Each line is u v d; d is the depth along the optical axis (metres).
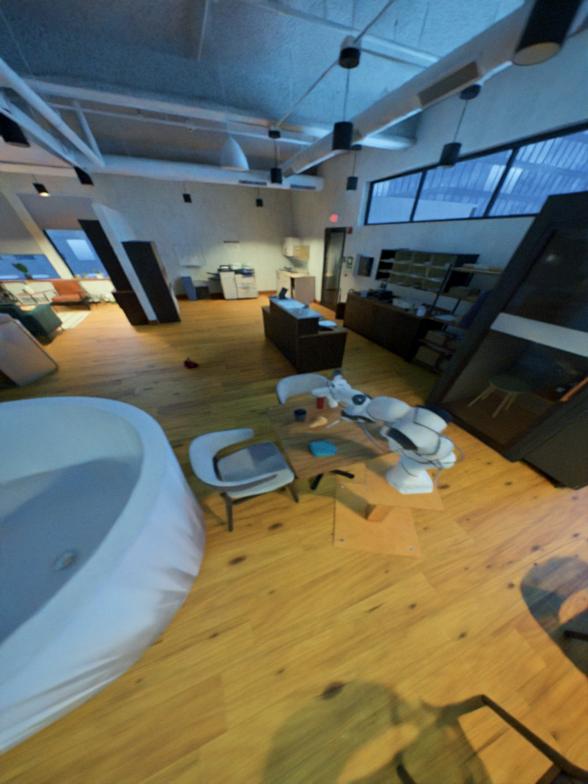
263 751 0.907
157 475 0.897
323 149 2.735
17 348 2.921
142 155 4.242
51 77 1.977
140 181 5.409
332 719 0.970
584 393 1.551
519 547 1.529
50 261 5.904
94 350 3.993
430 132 2.945
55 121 1.964
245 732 0.941
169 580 1.016
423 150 3.081
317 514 1.688
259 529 1.595
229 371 3.455
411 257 3.672
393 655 1.122
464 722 0.969
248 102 2.460
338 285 5.775
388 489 1.193
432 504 1.129
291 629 1.190
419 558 1.466
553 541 1.563
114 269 4.335
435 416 0.750
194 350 4.066
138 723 0.954
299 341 3.005
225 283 6.914
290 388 2.023
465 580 1.375
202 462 1.288
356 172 4.211
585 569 1.432
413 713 0.985
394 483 1.191
